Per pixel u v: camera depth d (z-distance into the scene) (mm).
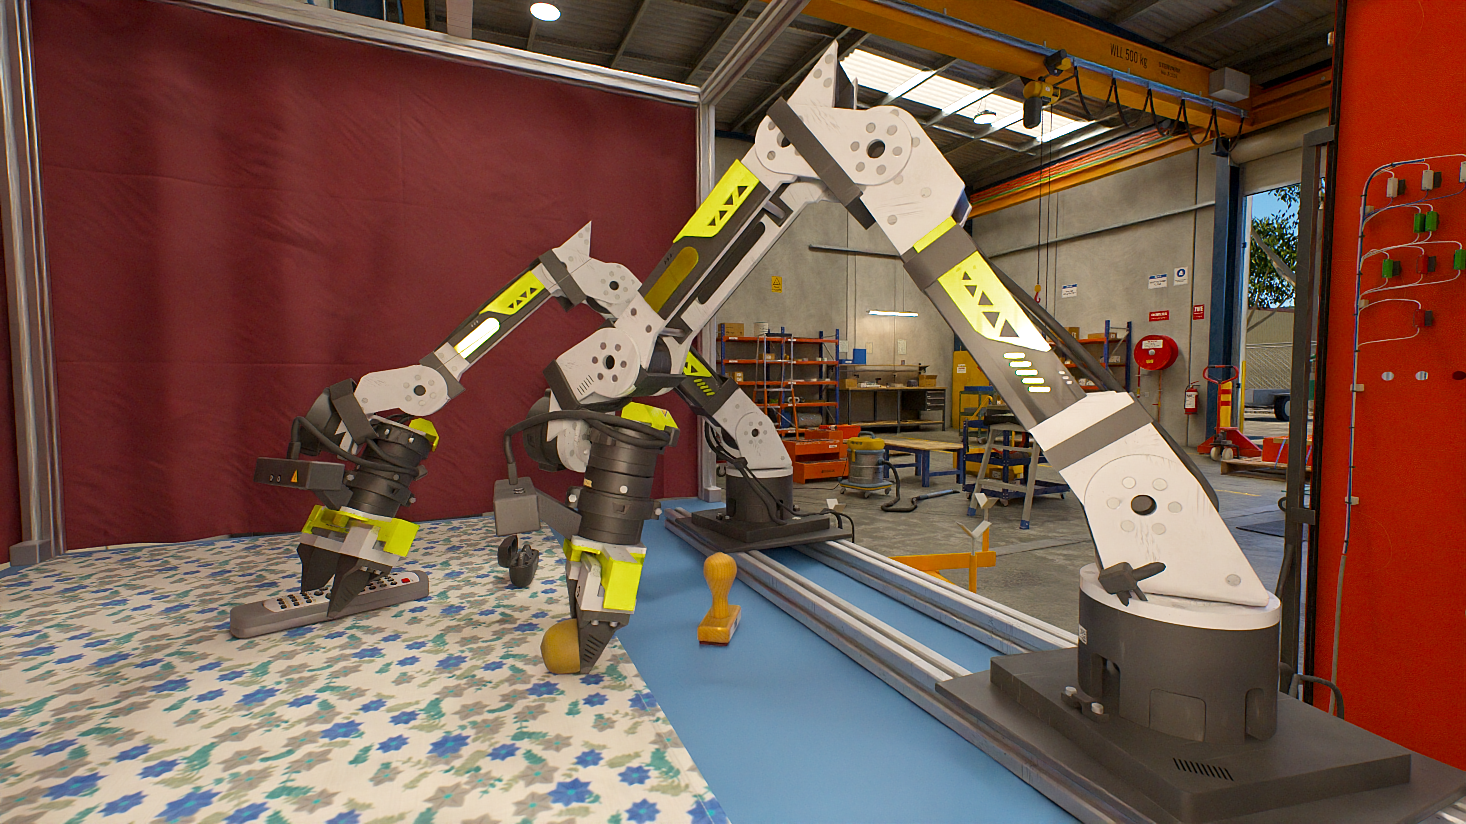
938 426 13510
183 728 432
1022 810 347
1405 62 1574
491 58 1050
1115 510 347
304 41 985
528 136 1126
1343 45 1673
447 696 471
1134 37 7858
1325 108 8091
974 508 4695
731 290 506
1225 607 329
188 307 936
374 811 347
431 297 1071
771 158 423
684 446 1274
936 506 5035
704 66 8857
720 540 788
